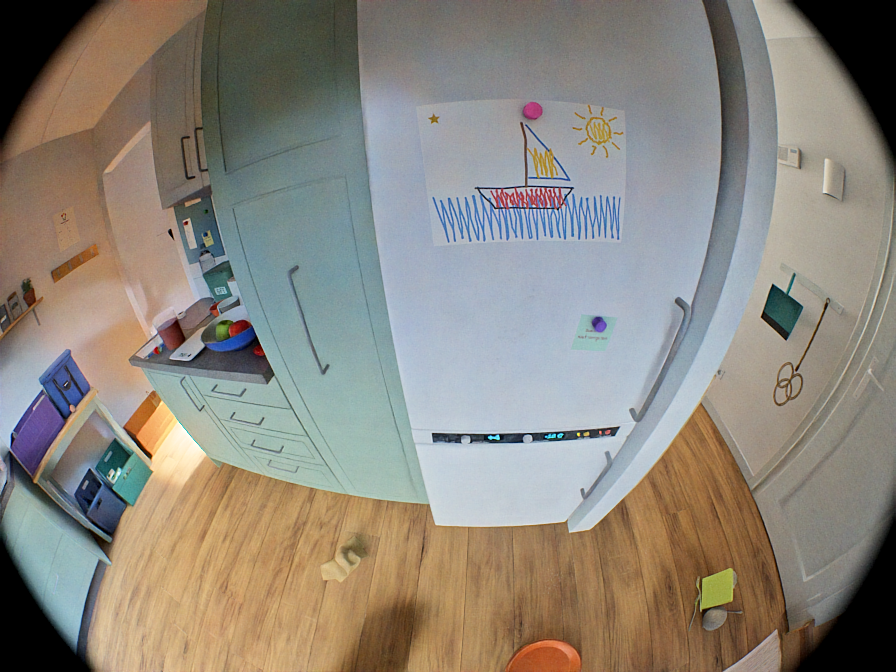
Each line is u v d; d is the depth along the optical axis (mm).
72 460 571
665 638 417
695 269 369
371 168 343
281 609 685
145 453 1236
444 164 336
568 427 620
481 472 755
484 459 712
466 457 711
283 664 451
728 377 1220
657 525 905
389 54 242
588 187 331
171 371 720
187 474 1192
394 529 1088
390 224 390
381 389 691
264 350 655
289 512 1120
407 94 279
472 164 333
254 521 1041
